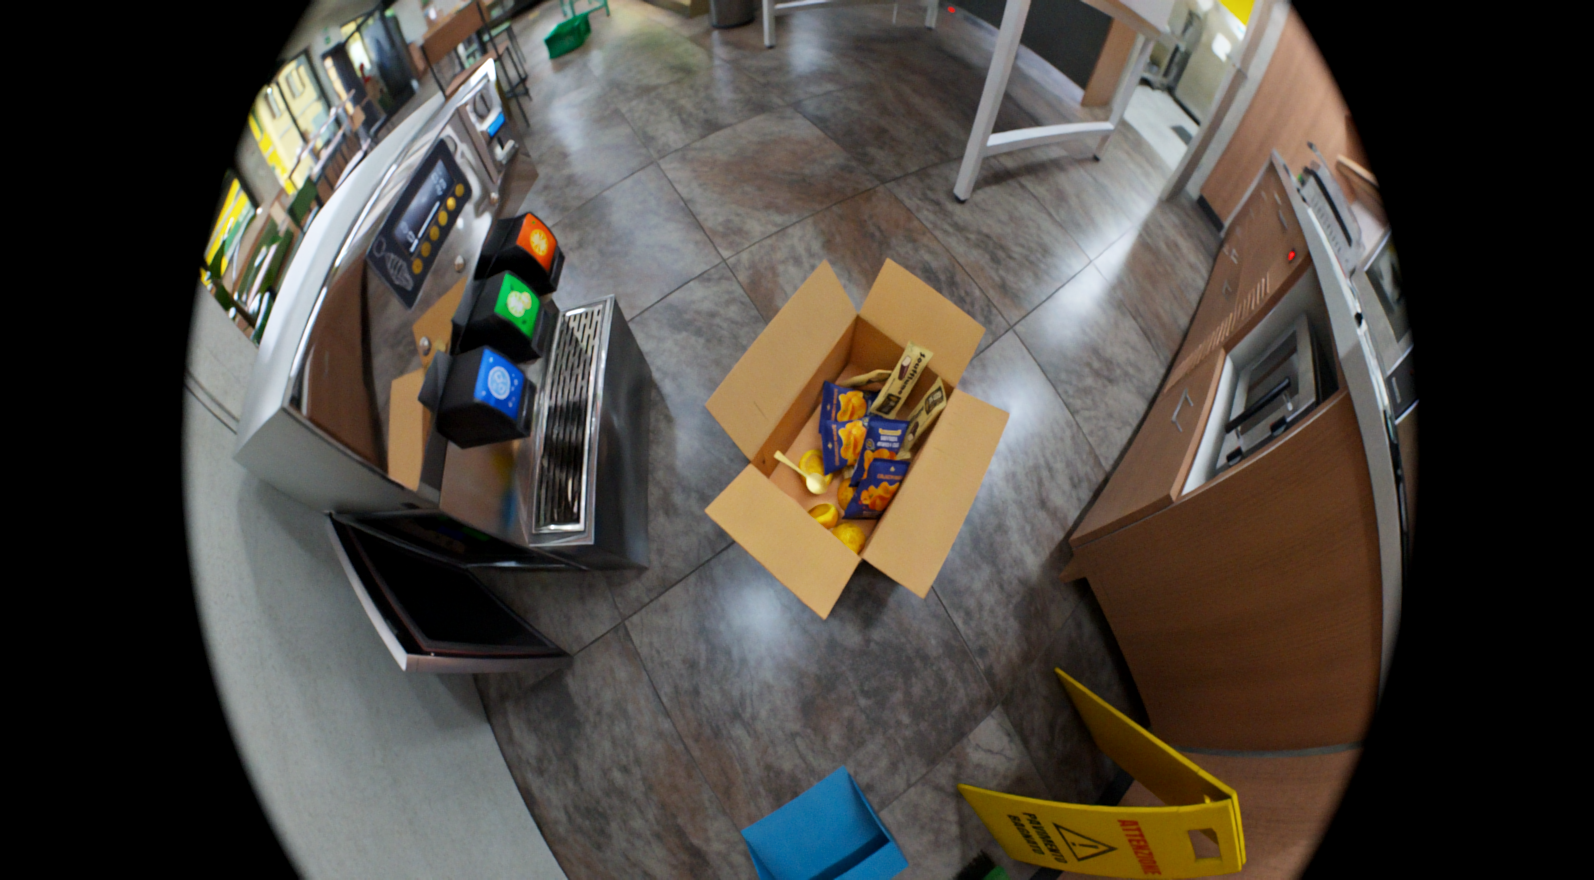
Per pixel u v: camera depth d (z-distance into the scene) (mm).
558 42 1777
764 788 678
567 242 1130
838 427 822
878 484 748
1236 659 327
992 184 1243
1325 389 195
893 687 748
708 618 790
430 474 341
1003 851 602
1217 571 365
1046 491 878
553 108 1517
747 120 1333
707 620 788
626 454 753
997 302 1053
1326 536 142
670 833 631
